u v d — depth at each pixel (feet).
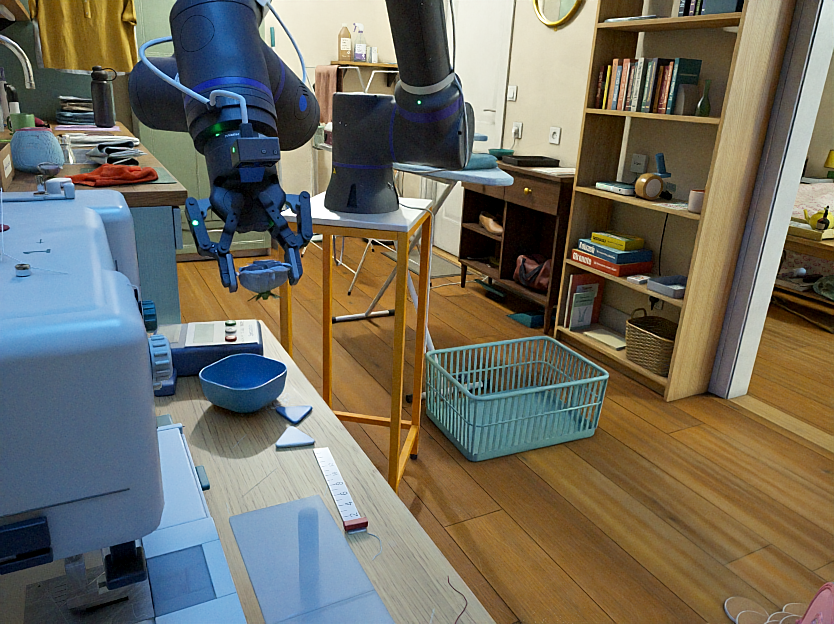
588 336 9.886
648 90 8.279
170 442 2.028
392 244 16.038
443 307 11.683
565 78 10.762
